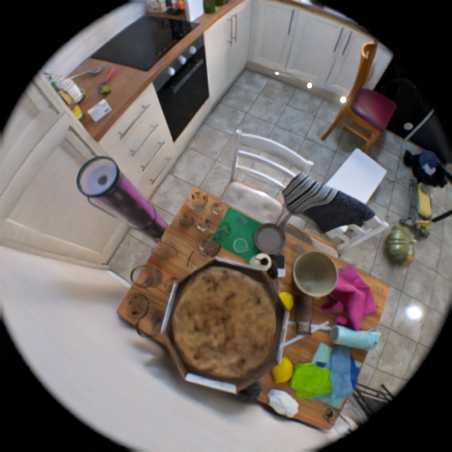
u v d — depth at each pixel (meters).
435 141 1.770
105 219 1.382
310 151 1.991
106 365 0.534
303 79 2.082
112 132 1.091
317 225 1.136
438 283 1.584
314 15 1.463
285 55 1.945
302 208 1.059
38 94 0.645
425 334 1.461
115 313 0.940
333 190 0.908
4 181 0.675
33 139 0.721
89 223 1.257
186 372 0.624
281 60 2.014
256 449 0.477
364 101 1.567
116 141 1.149
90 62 1.176
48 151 0.809
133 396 0.473
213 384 0.596
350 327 0.850
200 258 0.963
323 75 1.933
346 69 1.764
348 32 1.446
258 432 0.577
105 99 1.056
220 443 0.450
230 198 1.321
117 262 1.705
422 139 1.862
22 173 0.740
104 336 0.682
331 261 0.837
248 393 0.715
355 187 1.619
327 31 1.544
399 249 1.519
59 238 1.082
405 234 1.543
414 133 1.884
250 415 0.670
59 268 1.032
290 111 2.146
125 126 1.155
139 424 0.387
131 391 0.488
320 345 0.841
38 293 0.657
